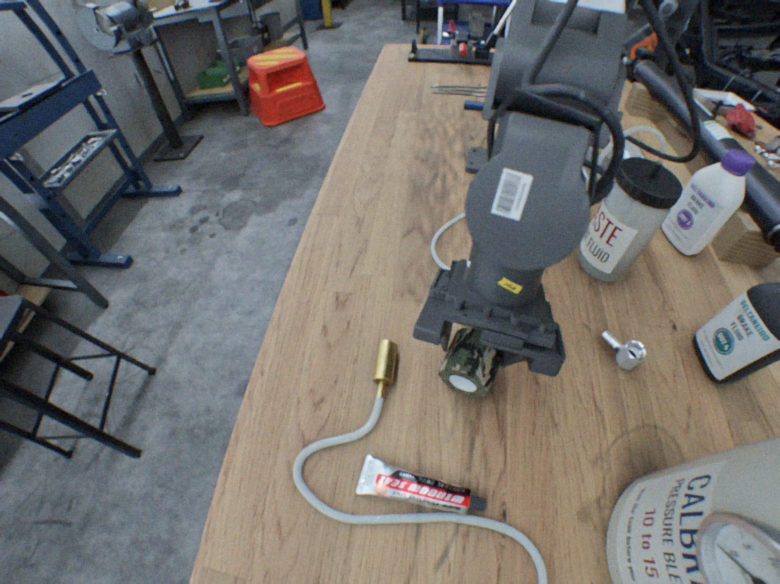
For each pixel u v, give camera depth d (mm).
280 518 295
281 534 287
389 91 784
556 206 147
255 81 2498
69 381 1337
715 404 326
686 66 3434
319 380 375
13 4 1134
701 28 2302
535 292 248
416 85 801
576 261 456
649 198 317
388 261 469
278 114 2455
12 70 1353
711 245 530
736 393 331
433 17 4330
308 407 358
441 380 369
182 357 1398
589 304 415
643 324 394
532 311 240
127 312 1550
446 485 291
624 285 429
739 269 498
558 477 304
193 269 1687
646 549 206
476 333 341
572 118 190
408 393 363
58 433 1196
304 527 291
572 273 445
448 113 707
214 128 2578
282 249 1732
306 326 416
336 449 332
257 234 1806
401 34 3806
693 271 438
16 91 1376
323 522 293
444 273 321
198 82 2782
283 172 2126
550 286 434
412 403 356
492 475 310
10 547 962
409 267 462
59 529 989
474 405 352
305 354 394
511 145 143
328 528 290
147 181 2018
